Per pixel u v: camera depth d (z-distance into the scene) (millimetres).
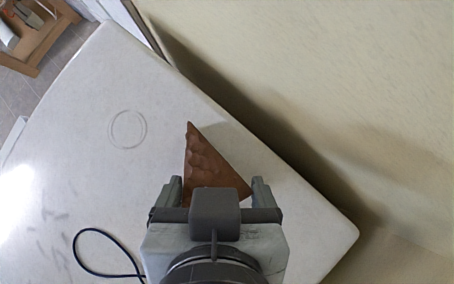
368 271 342
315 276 301
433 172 134
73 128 302
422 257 264
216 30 220
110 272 299
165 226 147
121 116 303
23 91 1148
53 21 1016
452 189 127
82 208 300
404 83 100
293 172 307
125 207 301
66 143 301
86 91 303
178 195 234
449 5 51
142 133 303
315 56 144
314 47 136
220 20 195
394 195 226
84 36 1157
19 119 318
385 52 95
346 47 114
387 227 354
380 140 165
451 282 194
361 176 264
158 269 130
